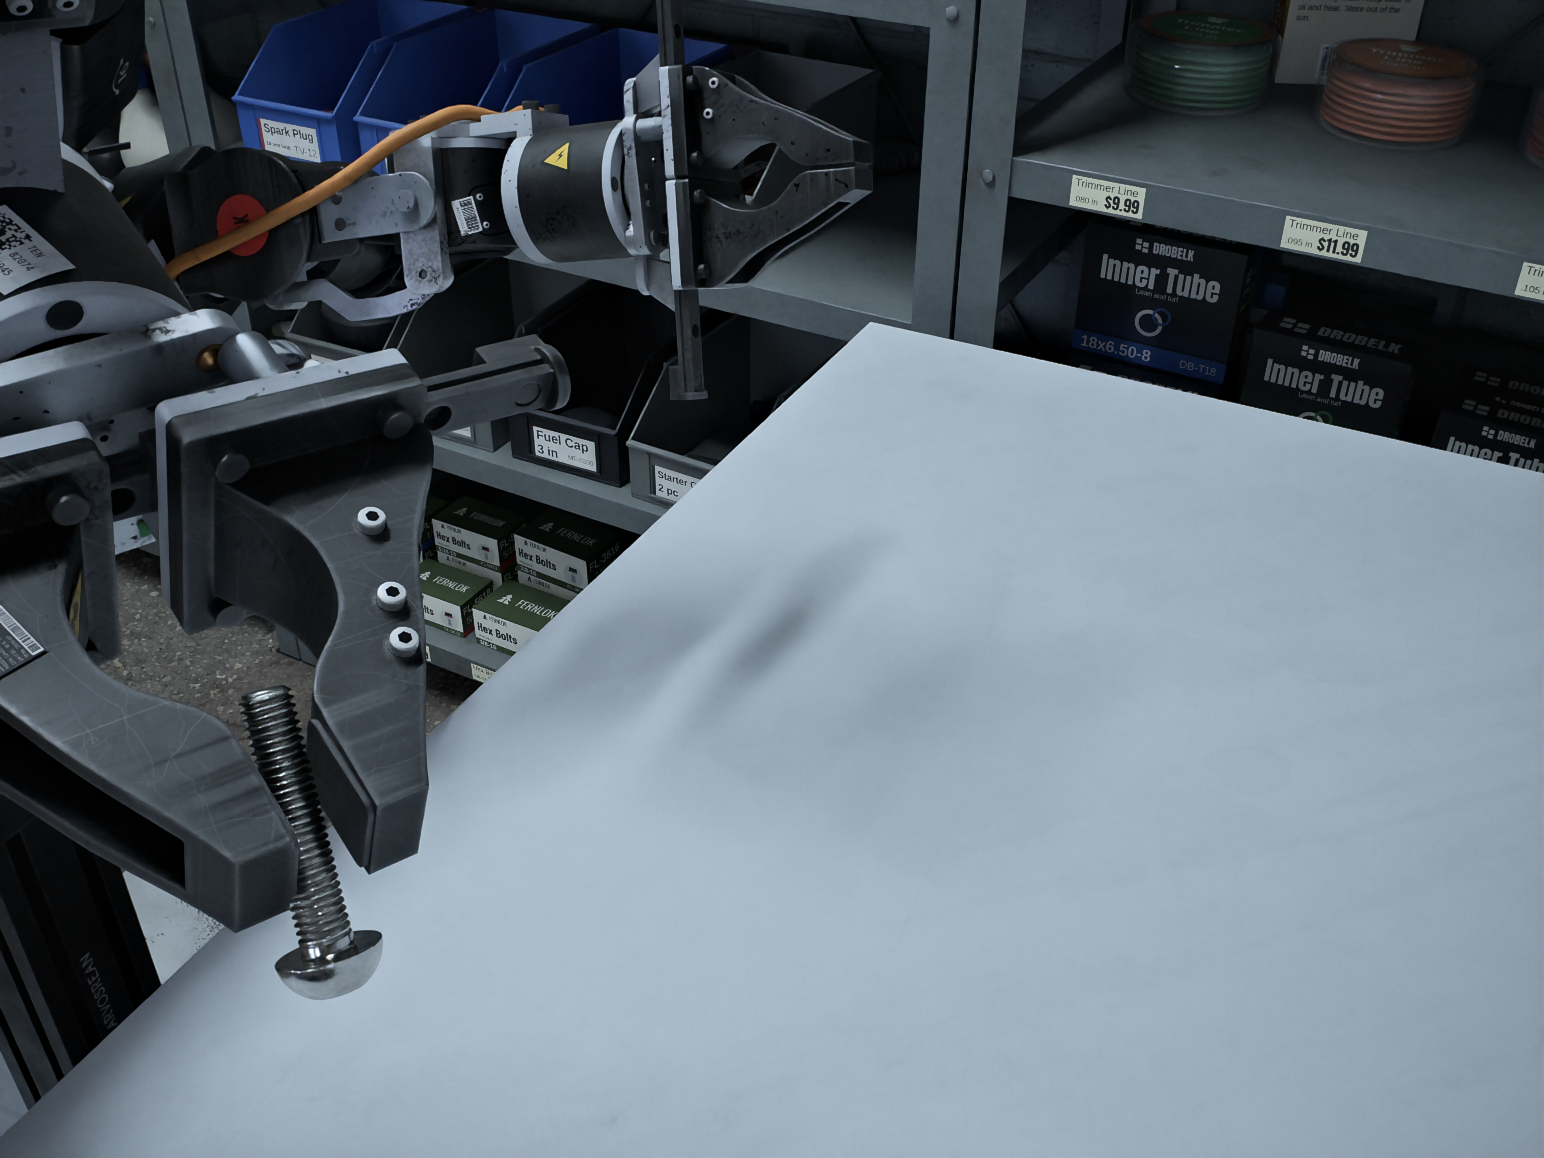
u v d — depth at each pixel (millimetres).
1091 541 876
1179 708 751
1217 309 1326
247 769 207
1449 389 1531
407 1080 565
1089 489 924
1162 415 1004
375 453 251
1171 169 1144
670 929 629
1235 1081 567
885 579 842
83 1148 538
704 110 584
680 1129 549
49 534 221
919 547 869
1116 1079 568
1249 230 1101
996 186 1179
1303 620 813
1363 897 646
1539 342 1464
